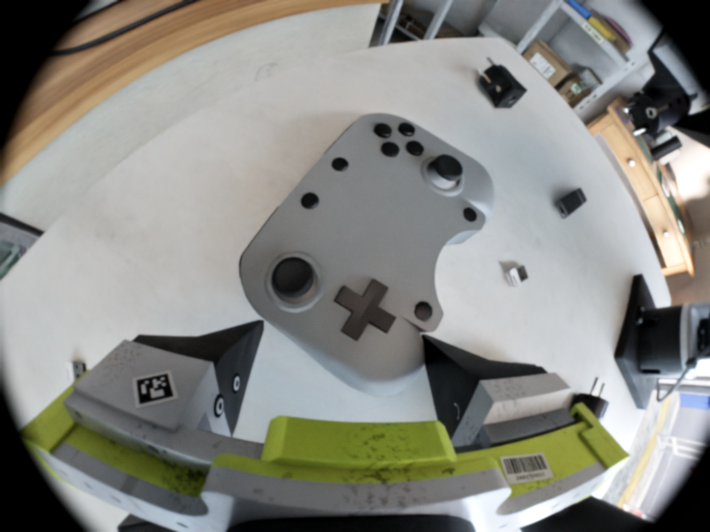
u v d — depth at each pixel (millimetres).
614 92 849
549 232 218
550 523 117
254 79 293
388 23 1000
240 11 175
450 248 188
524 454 57
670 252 727
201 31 168
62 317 112
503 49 303
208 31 174
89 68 122
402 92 216
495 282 190
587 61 863
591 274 223
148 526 74
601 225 249
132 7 148
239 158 169
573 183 249
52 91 108
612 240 250
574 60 923
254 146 174
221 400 71
